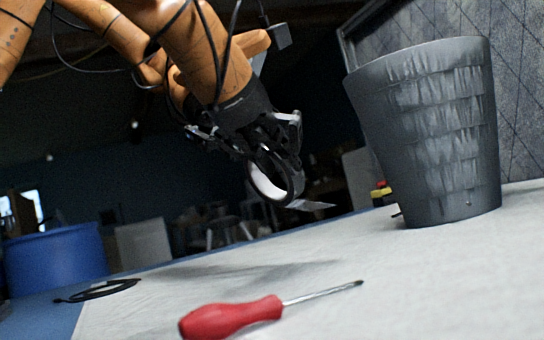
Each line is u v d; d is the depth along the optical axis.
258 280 0.659
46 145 8.097
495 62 1.099
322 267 0.638
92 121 7.346
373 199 1.545
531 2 0.959
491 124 0.732
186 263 1.171
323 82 6.341
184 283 0.804
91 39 4.061
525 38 0.998
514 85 1.060
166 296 0.700
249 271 0.771
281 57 6.516
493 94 0.748
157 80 0.931
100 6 0.886
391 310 0.354
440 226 0.726
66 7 0.894
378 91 0.746
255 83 0.548
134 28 0.901
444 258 0.487
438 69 0.694
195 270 0.968
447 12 1.211
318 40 6.116
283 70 7.237
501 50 1.072
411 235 0.716
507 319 0.265
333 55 5.932
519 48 1.021
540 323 0.243
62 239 2.037
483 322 0.272
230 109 0.540
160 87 0.940
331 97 6.225
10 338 0.604
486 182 0.724
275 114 0.581
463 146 0.709
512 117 1.087
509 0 1.013
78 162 9.281
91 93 5.924
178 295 0.685
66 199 9.114
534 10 0.957
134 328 0.511
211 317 0.373
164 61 0.928
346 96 5.858
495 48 1.088
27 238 1.974
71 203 9.136
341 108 6.040
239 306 0.395
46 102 5.751
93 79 5.420
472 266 0.418
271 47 0.619
